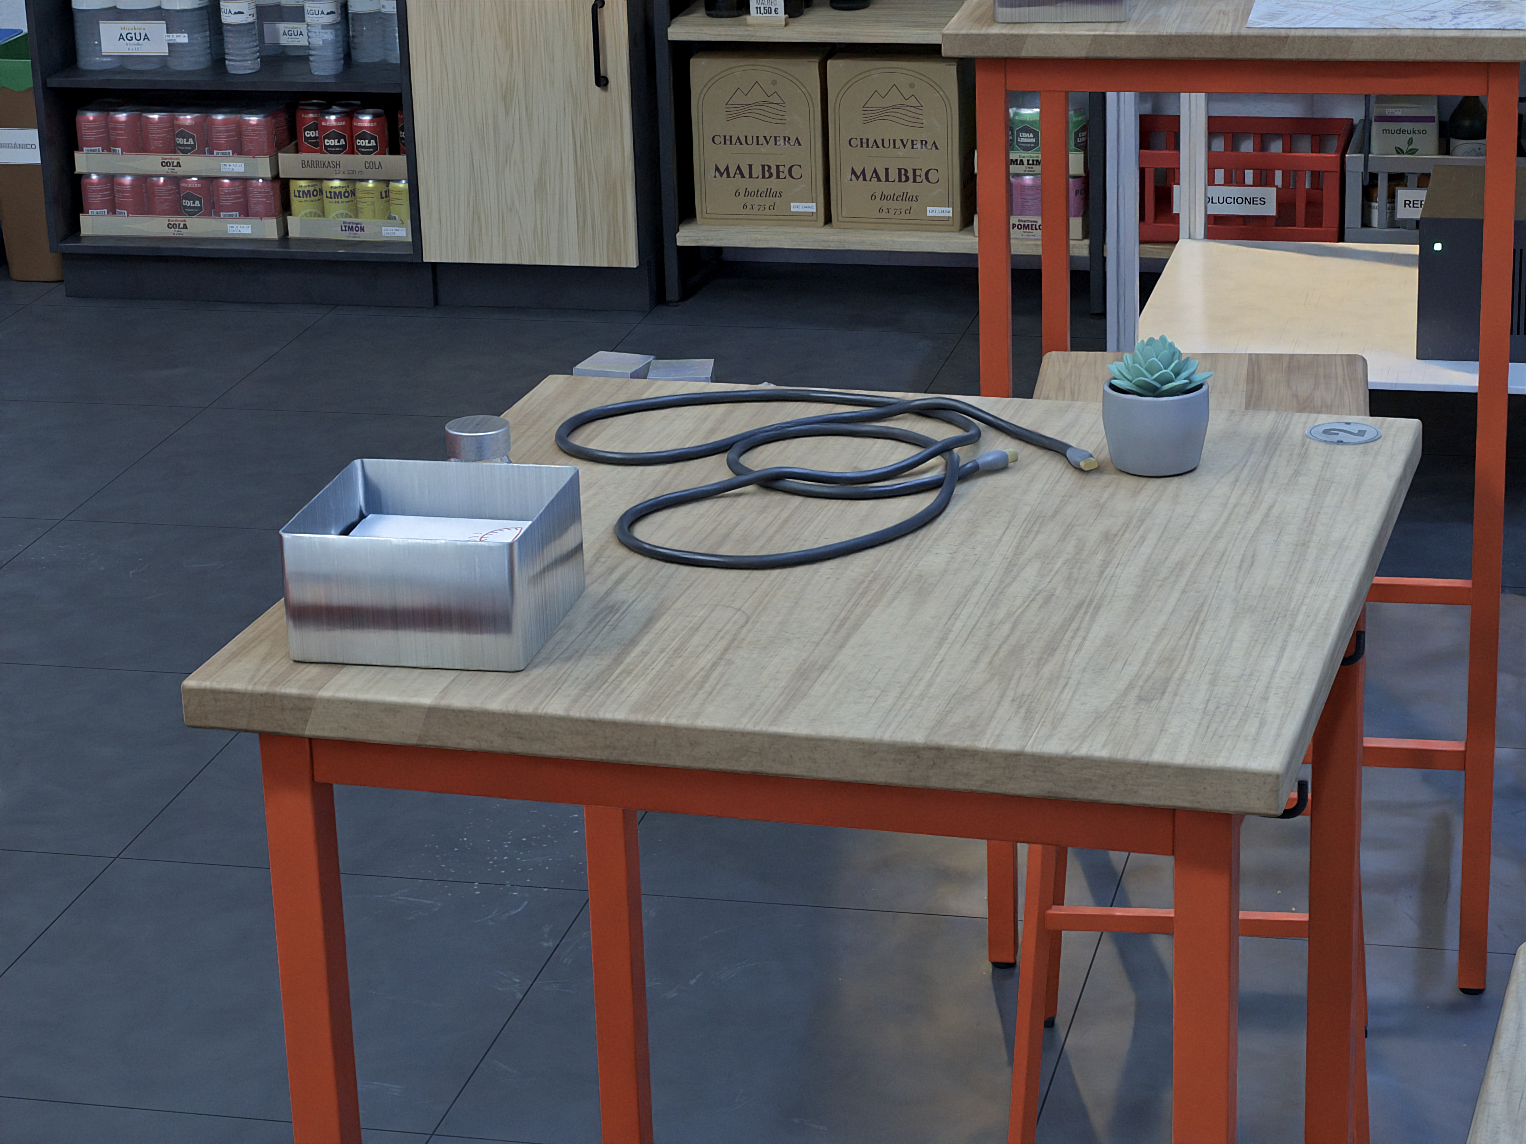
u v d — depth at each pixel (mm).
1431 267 5279
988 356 3736
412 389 6184
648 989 3952
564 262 6538
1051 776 1821
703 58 6534
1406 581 4274
